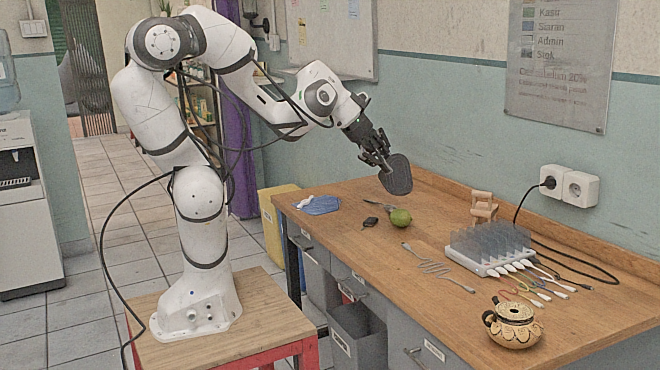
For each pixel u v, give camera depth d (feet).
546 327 3.802
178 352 4.104
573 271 4.526
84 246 11.380
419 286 4.427
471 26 5.677
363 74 7.731
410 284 4.465
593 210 4.732
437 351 4.001
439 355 3.986
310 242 6.078
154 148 3.955
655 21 3.964
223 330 4.332
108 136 22.129
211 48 3.989
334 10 8.160
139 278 10.252
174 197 3.983
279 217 9.681
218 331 4.323
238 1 11.482
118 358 7.918
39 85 10.295
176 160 4.186
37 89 10.297
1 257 9.358
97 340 8.380
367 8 7.329
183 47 3.744
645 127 4.175
